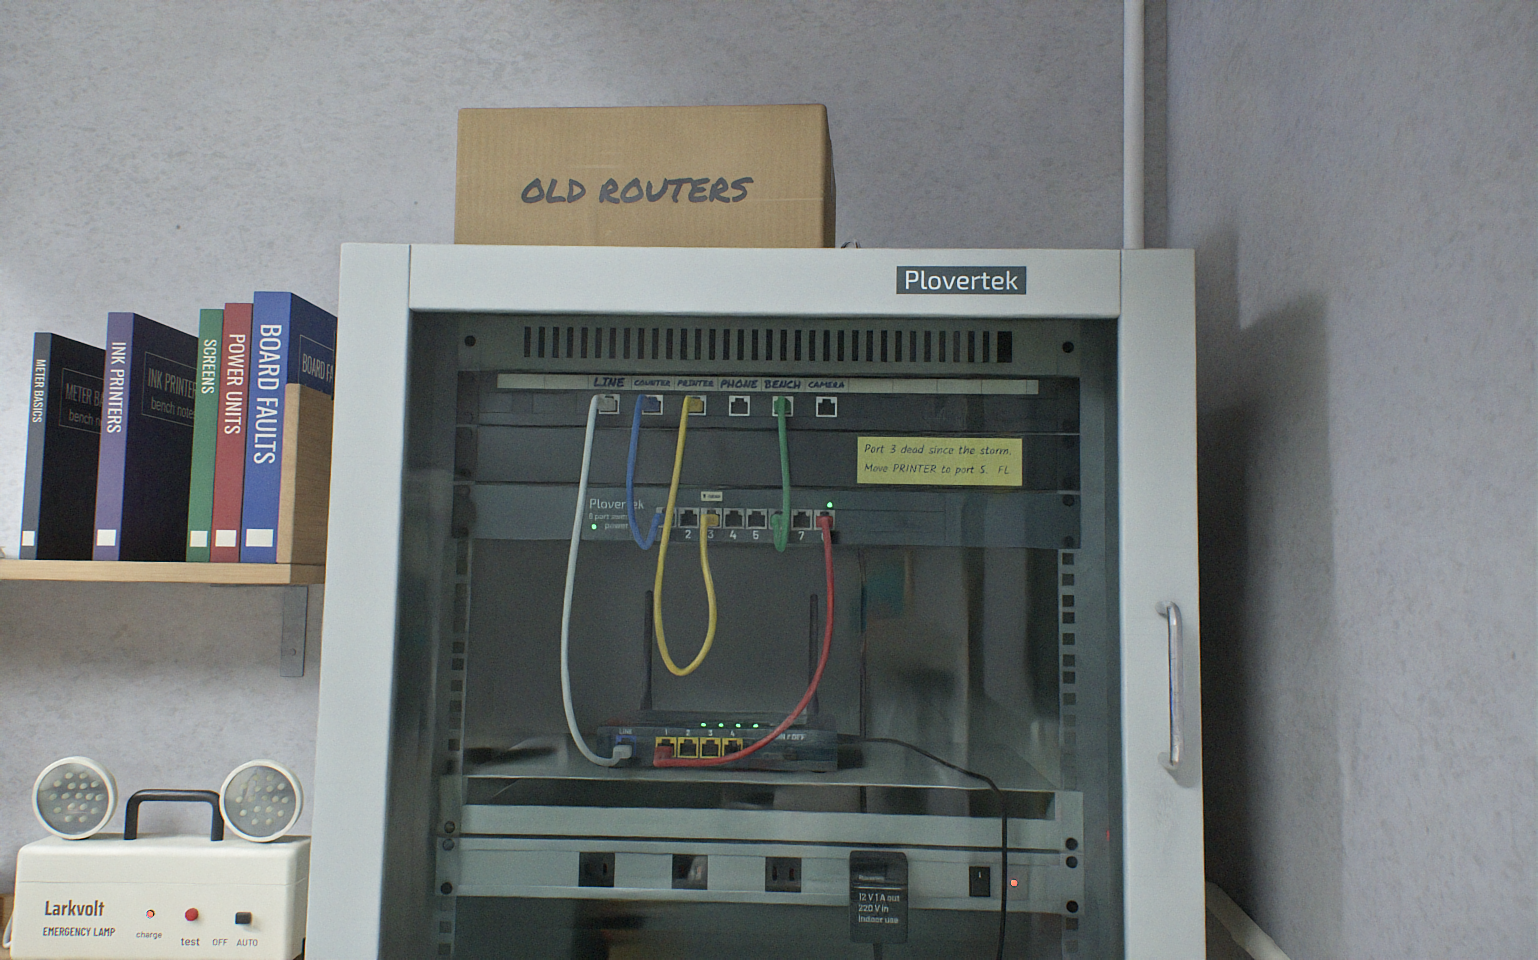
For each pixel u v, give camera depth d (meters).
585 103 1.392
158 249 1.397
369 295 0.919
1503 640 0.683
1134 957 0.858
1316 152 0.950
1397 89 0.819
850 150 1.375
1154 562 0.880
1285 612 0.997
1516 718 0.670
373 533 0.904
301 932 1.194
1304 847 0.955
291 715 1.346
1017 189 1.364
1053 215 1.360
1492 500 0.696
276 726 1.346
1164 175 1.359
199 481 1.172
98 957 1.166
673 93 1.389
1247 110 1.105
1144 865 0.863
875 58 1.383
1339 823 0.892
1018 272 0.901
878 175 1.372
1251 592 1.074
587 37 1.398
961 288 0.902
